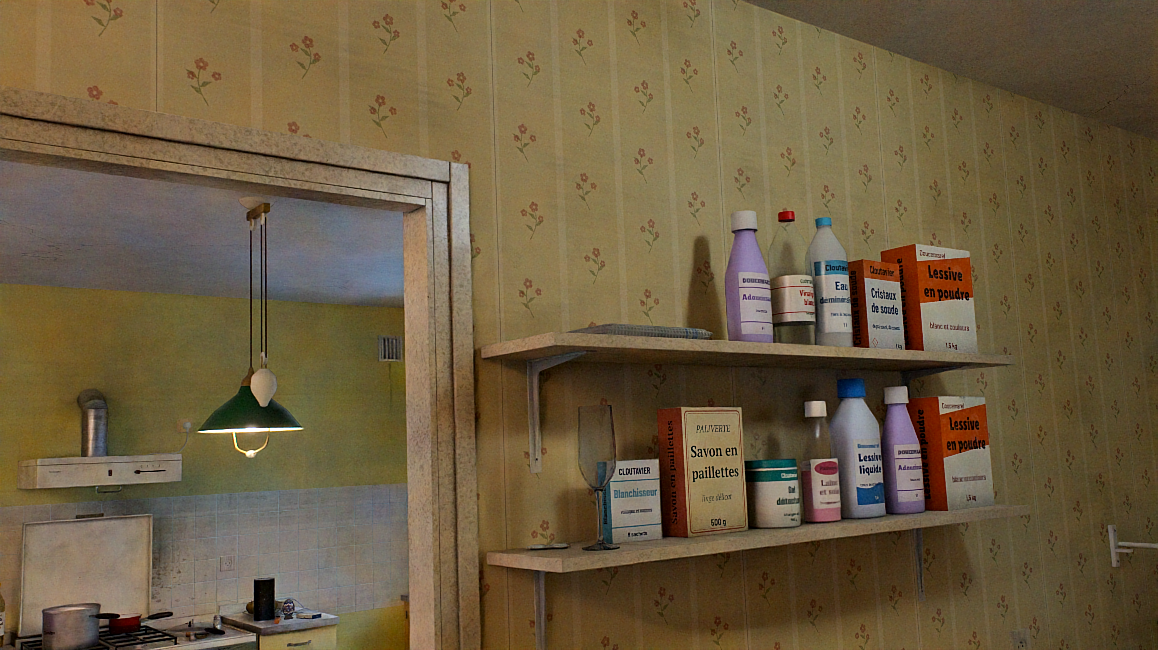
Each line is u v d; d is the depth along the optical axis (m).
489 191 1.661
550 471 1.669
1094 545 2.716
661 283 1.872
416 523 1.564
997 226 2.615
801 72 2.199
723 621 1.866
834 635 2.047
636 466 1.655
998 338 2.554
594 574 1.699
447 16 1.652
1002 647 2.399
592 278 1.773
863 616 2.108
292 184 1.454
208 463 5.349
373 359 5.996
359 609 5.761
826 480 1.884
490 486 1.595
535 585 1.621
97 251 4.252
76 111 1.283
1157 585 2.899
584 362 1.739
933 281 2.157
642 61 1.910
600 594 1.701
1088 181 2.944
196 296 5.413
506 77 1.710
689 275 1.919
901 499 2.021
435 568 1.520
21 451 4.837
